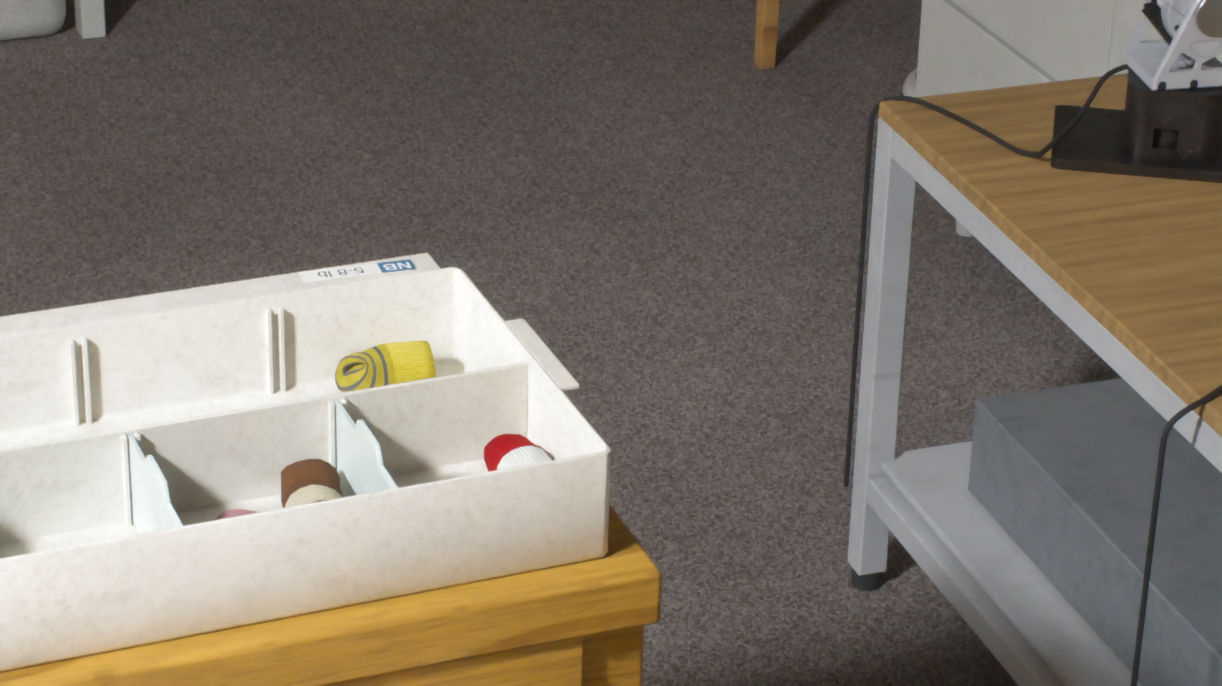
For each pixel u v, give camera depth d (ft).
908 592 10.203
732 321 11.951
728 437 11.120
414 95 13.893
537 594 5.541
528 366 5.892
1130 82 9.019
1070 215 8.767
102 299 11.984
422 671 5.532
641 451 11.011
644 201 12.929
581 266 12.355
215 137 13.415
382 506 5.413
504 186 13.030
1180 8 8.874
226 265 12.281
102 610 5.285
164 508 5.414
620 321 11.927
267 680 5.401
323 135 13.464
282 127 13.531
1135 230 8.688
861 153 13.436
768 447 11.061
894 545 10.471
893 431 9.939
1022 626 9.115
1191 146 9.037
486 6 14.908
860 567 10.141
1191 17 8.868
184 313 6.021
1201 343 8.070
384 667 5.481
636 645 5.718
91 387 6.014
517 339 5.938
